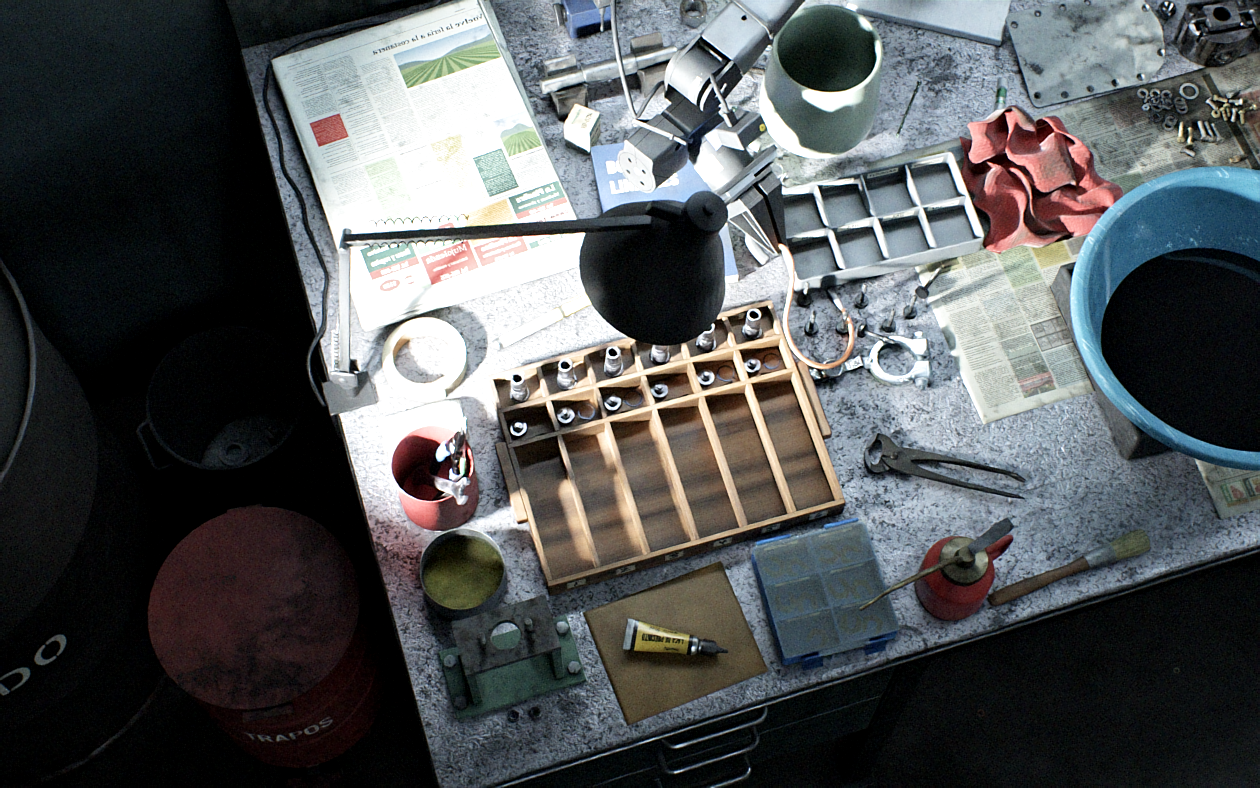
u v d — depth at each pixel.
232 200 2.756
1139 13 2.423
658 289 1.755
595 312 2.259
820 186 2.307
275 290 3.029
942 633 2.094
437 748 2.033
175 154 2.608
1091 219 2.273
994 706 2.974
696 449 2.176
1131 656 3.011
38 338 2.339
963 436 2.195
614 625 2.093
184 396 3.000
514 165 2.303
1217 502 2.160
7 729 2.646
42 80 2.376
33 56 2.329
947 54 2.422
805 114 2.242
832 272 2.246
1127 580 2.123
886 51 2.423
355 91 2.347
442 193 2.286
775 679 2.069
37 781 2.897
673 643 2.063
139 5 2.305
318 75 2.357
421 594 2.107
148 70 2.424
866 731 2.628
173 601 2.562
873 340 2.247
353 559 3.069
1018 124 2.333
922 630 2.095
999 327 2.254
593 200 2.325
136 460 3.140
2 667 2.483
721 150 2.156
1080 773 2.930
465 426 2.051
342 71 2.360
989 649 3.014
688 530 2.131
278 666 2.524
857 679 2.263
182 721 2.953
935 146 2.362
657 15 2.444
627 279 1.763
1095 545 2.139
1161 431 1.997
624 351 2.217
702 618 2.097
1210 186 2.145
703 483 2.158
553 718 2.048
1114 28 2.416
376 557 2.128
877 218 2.281
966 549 2.012
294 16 2.391
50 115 2.444
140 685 2.893
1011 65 2.416
